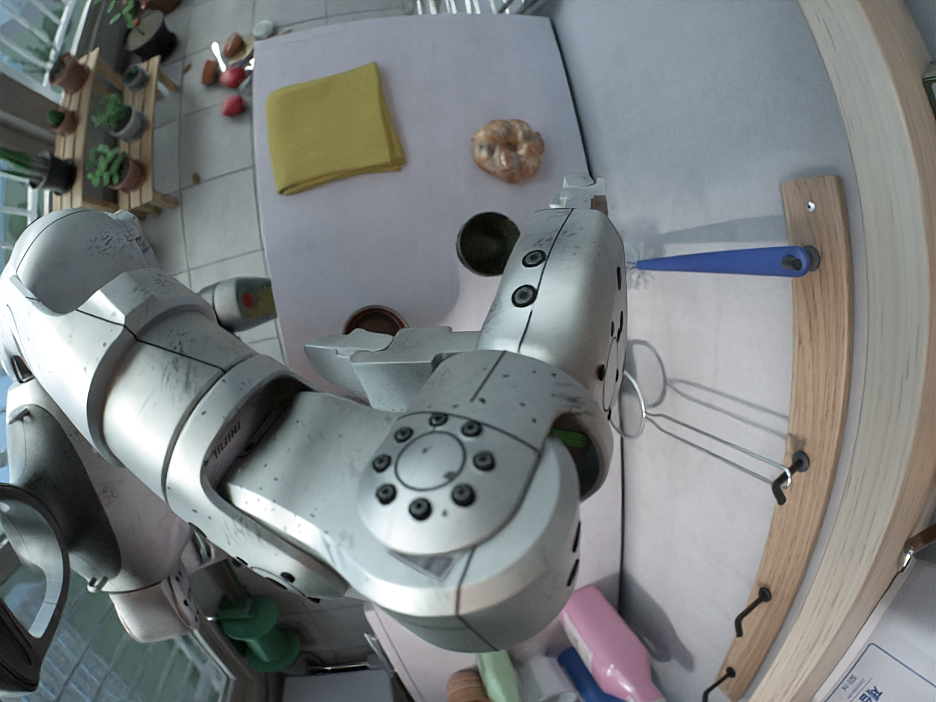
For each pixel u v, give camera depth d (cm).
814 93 17.0
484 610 5.9
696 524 42.1
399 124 43.7
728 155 28.0
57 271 8.0
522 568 6.2
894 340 5.6
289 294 43.7
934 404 5.6
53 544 11.6
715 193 31.2
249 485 8.0
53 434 15.8
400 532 6.7
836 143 17.0
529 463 7.7
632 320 50.8
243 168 111.2
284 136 39.4
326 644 143.4
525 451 7.8
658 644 51.5
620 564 64.6
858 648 8.5
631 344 52.1
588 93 45.7
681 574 45.5
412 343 14.7
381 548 6.9
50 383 7.0
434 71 43.4
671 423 45.8
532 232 13.6
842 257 18.6
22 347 7.2
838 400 20.6
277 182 40.3
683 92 30.2
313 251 43.7
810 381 23.3
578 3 39.2
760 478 25.8
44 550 11.2
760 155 24.6
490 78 45.2
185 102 99.9
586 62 43.4
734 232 30.3
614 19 34.5
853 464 7.0
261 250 117.5
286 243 42.8
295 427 9.5
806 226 21.1
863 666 7.6
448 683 55.5
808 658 7.2
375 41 40.8
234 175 110.8
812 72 16.2
